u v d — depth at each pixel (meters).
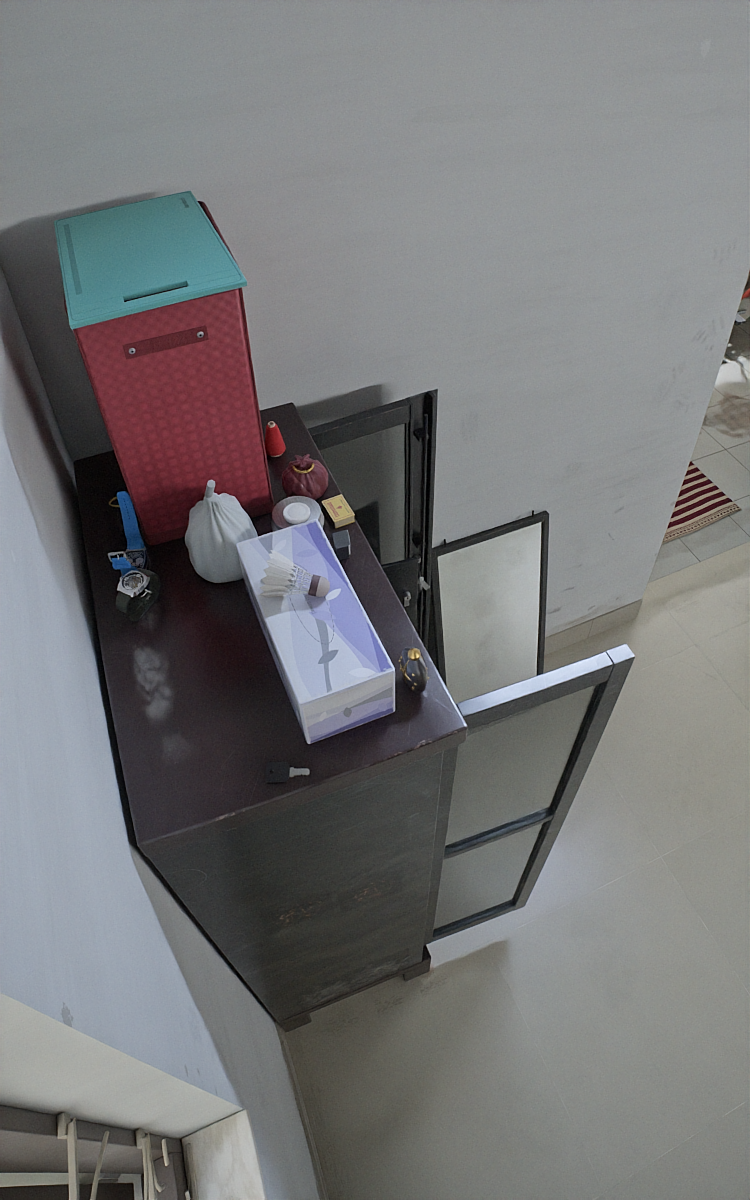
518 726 2.473
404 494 1.842
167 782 0.873
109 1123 0.694
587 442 1.985
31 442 1.015
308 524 1.050
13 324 1.119
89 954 0.541
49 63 0.973
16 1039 0.429
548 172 1.400
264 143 1.169
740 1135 1.615
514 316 1.606
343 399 1.578
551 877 2.092
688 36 1.308
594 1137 1.622
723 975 1.860
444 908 2.041
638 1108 1.658
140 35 0.995
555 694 1.028
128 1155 0.769
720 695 2.513
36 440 1.062
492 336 1.620
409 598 1.719
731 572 2.923
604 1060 1.733
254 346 1.413
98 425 1.391
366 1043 1.786
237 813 0.845
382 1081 1.722
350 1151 1.619
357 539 1.162
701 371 1.979
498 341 1.635
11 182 1.056
